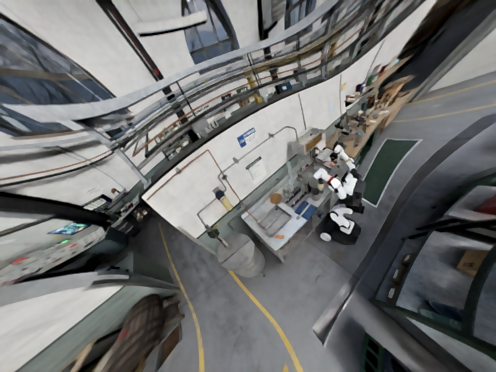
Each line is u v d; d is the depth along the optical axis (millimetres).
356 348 1421
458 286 1265
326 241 2361
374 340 1324
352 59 2366
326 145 2681
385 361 1195
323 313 1619
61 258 3248
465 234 1705
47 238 3151
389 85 3142
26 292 1258
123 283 1623
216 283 2450
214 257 2848
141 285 1813
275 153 2038
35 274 2957
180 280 2647
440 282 1280
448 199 1999
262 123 1685
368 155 3209
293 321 1667
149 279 1981
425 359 1370
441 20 5882
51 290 1302
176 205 1493
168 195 1390
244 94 1503
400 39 2835
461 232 1719
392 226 2000
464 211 1566
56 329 1486
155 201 1320
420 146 2864
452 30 6434
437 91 4020
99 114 791
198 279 2586
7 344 1356
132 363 1622
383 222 2094
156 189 1281
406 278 1310
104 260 3774
